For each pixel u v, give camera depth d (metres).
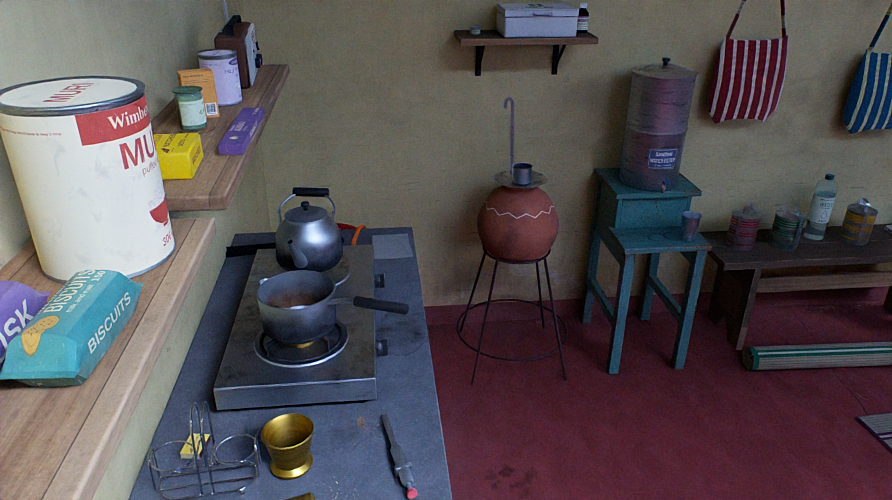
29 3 0.896
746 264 2.730
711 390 2.690
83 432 0.546
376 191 2.773
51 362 0.572
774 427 2.502
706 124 2.804
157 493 1.162
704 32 2.630
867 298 3.310
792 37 2.679
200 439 1.171
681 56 2.662
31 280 0.766
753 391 2.687
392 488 1.175
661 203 2.641
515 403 2.607
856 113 2.761
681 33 2.621
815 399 2.648
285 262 1.622
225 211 1.980
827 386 2.721
